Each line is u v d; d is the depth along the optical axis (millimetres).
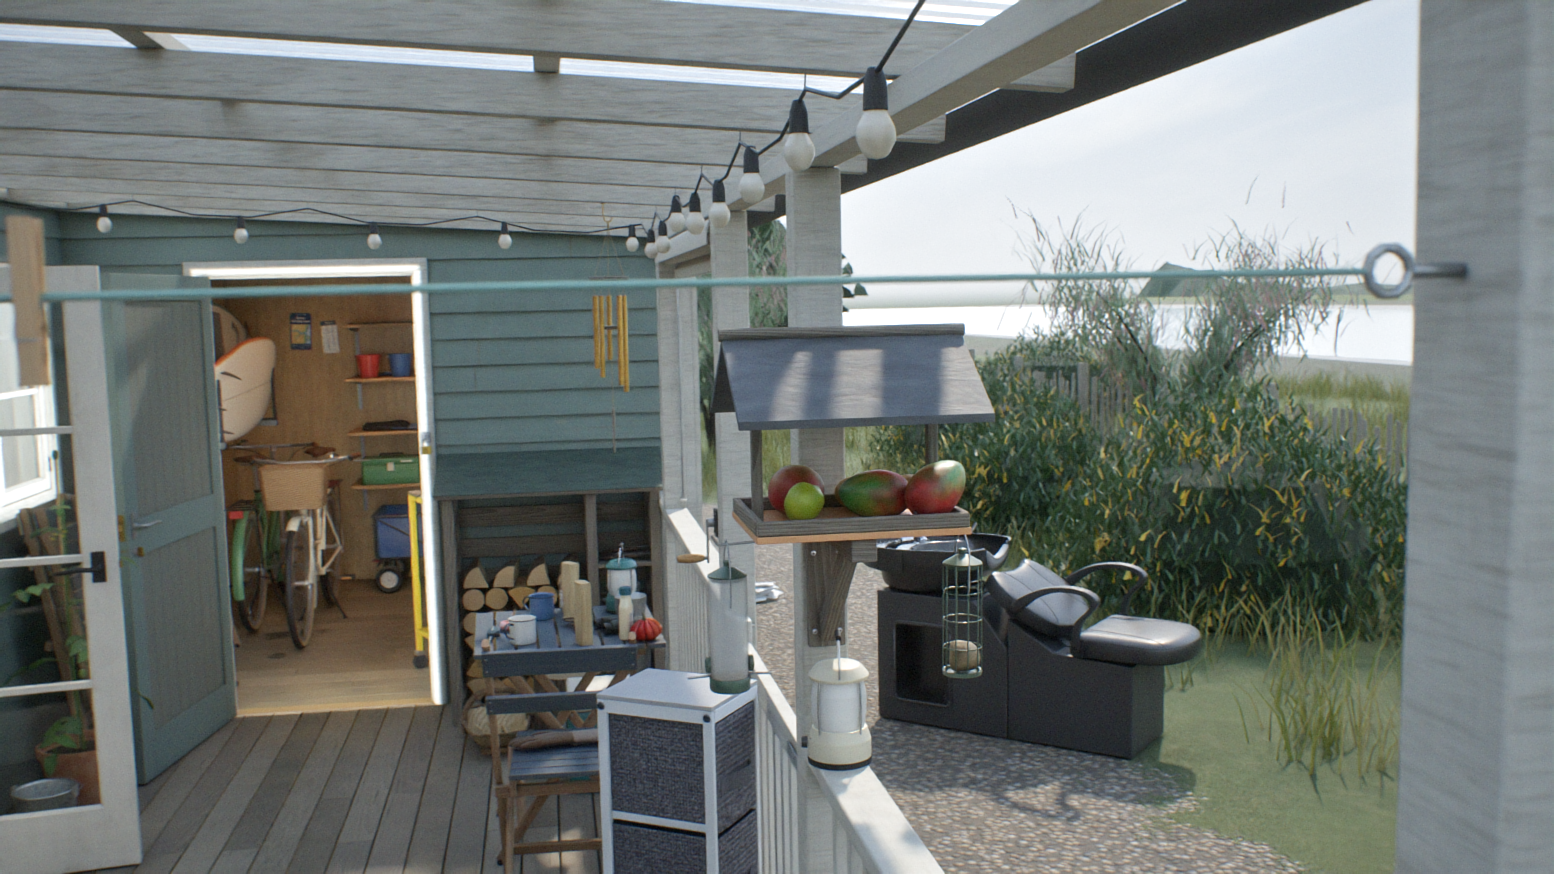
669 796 3159
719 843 3127
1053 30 1274
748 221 5148
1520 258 653
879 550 5806
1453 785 717
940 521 2278
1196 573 7197
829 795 2407
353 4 1710
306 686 6609
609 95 2377
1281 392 17737
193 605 5717
